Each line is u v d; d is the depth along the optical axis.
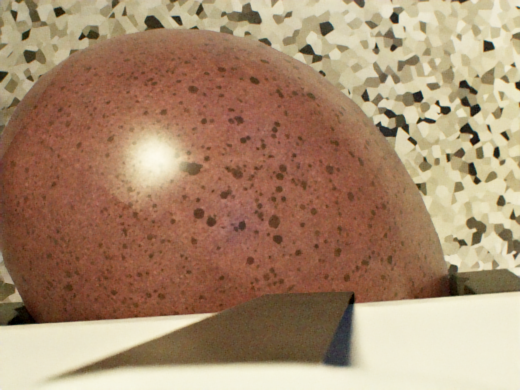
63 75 0.105
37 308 0.109
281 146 0.096
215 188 0.093
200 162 0.093
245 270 0.095
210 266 0.094
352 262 0.099
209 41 0.105
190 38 0.105
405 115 0.150
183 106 0.096
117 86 0.099
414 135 0.151
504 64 0.148
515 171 0.152
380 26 0.147
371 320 0.069
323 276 0.097
